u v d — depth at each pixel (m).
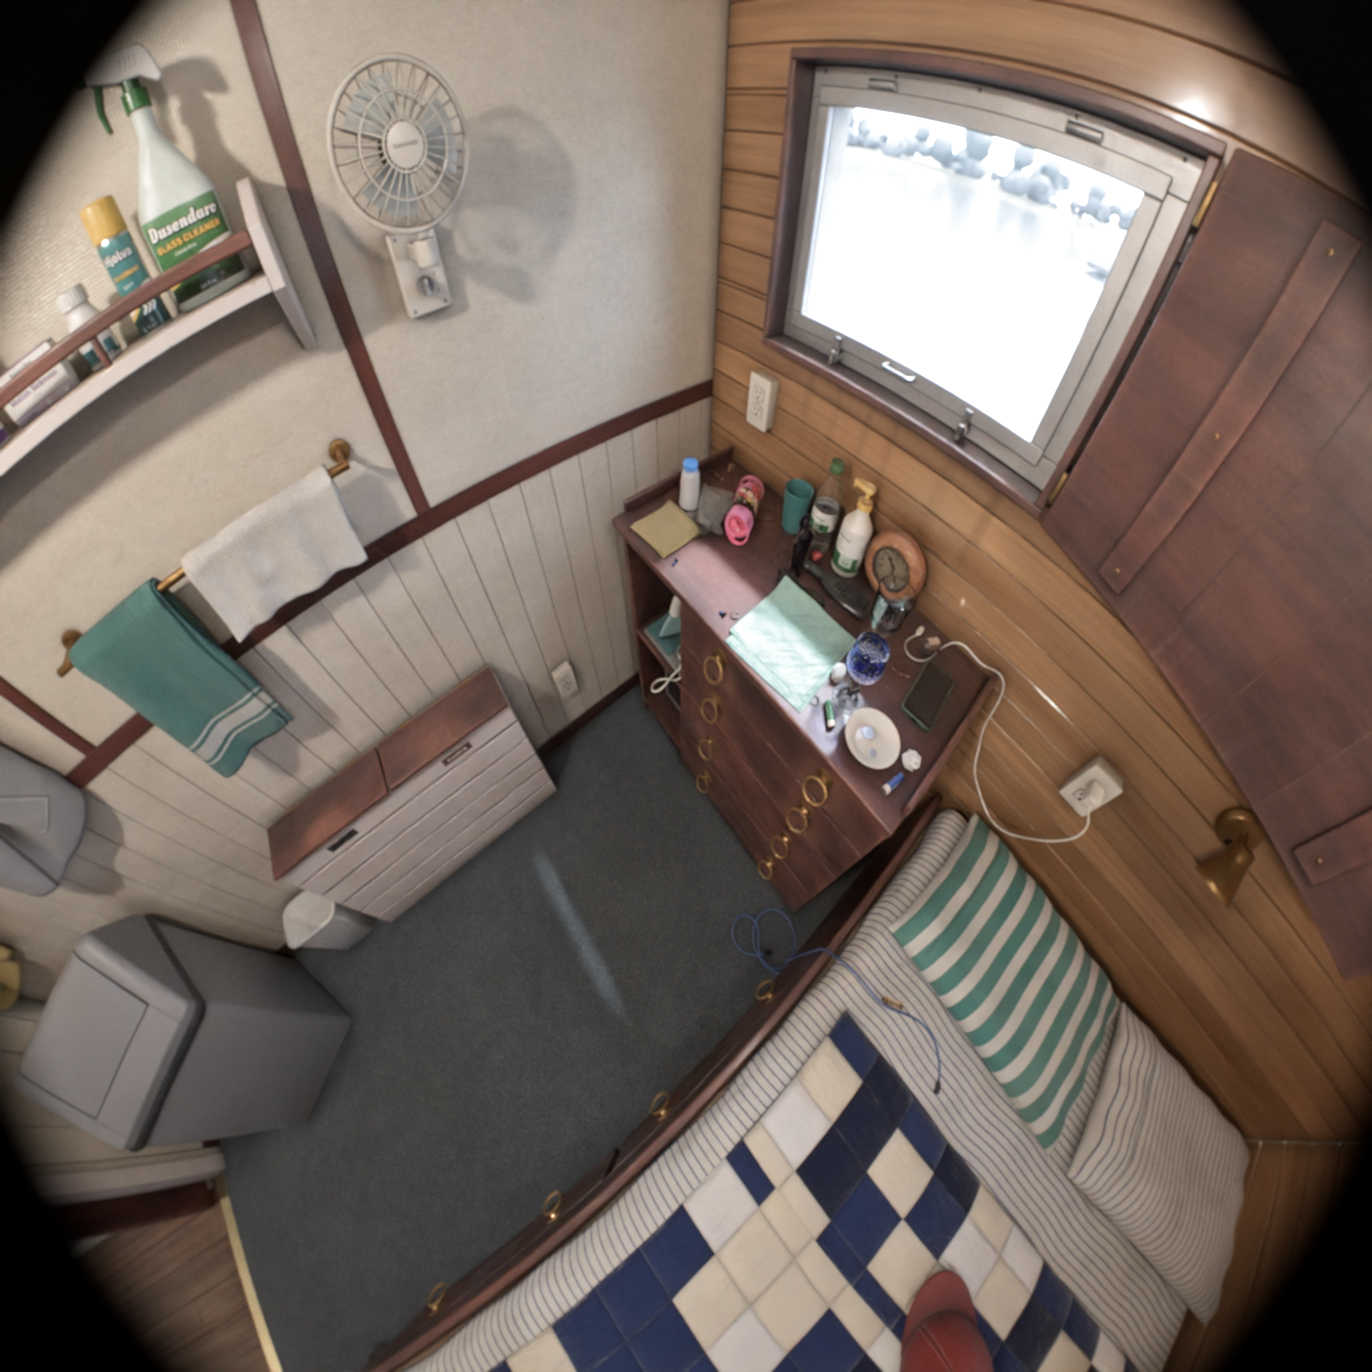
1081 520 0.505
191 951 0.754
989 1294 0.482
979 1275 0.503
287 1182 0.849
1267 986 0.469
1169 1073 0.588
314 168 0.393
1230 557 0.325
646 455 1.160
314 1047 0.970
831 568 0.999
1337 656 0.230
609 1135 1.044
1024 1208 0.570
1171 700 0.539
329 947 1.155
